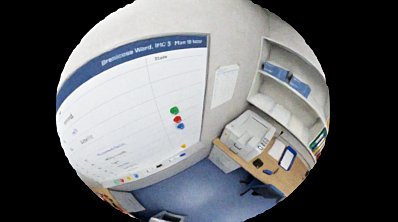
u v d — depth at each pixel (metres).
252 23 0.346
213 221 0.495
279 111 0.815
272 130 0.847
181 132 0.598
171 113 0.444
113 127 0.302
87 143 0.232
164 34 0.215
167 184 1.245
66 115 0.121
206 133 0.878
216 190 1.153
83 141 0.213
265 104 0.895
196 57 0.341
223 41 0.366
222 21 0.276
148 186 1.138
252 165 0.849
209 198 1.029
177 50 0.282
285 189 0.377
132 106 0.313
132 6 0.065
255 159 0.901
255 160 0.879
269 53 0.698
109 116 0.271
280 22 0.238
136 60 0.229
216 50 0.384
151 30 0.195
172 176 1.340
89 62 0.130
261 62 0.682
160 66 0.289
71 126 0.151
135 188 0.933
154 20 0.169
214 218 0.586
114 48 0.160
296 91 0.492
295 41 0.310
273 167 0.759
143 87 0.300
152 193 1.055
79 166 0.180
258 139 0.819
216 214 0.687
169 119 0.468
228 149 1.040
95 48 0.122
